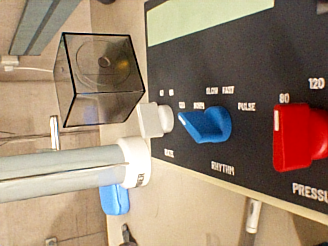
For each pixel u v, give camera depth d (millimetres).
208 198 285
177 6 209
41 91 3127
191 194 309
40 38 1493
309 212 137
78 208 3253
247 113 162
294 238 207
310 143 123
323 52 124
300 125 121
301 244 203
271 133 149
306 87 132
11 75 2670
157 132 222
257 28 152
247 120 162
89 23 1399
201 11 188
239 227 253
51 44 1721
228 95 173
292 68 137
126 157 374
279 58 142
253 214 227
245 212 245
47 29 1358
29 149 3070
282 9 139
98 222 3336
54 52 1922
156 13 234
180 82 214
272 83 147
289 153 119
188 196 314
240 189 173
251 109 159
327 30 122
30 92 3085
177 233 338
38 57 2031
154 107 227
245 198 244
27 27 1309
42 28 1335
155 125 223
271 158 150
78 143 3266
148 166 379
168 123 222
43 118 3130
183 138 215
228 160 177
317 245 181
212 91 185
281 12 140
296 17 133
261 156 156
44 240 3110
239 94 166
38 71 2571
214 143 187
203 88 192
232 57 168
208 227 289
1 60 1893
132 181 377
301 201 138
